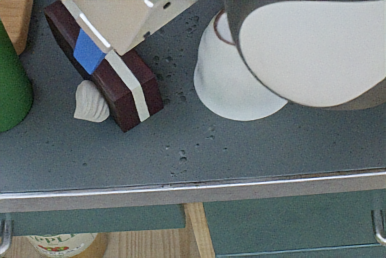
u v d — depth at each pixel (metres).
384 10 0.429
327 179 0.786
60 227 0.889
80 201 0.824
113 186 0.814
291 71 0.466
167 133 0.835
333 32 0.444
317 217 0.865
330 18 0.442
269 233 0.894
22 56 0.908
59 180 0.826
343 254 0.935
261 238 0.903
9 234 0.871
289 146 0.808
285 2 0.452
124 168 0.822
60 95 0.876
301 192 0.805
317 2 0.444
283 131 0.817
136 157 0.827
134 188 0.809
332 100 0.472
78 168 0.830
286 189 0.800
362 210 0.854
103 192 0.812
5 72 0.812
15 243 1.252
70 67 0.892
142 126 0.844
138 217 0.868
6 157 0.848
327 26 0.444
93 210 0.858
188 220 1.231
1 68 0.804
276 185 0.794
